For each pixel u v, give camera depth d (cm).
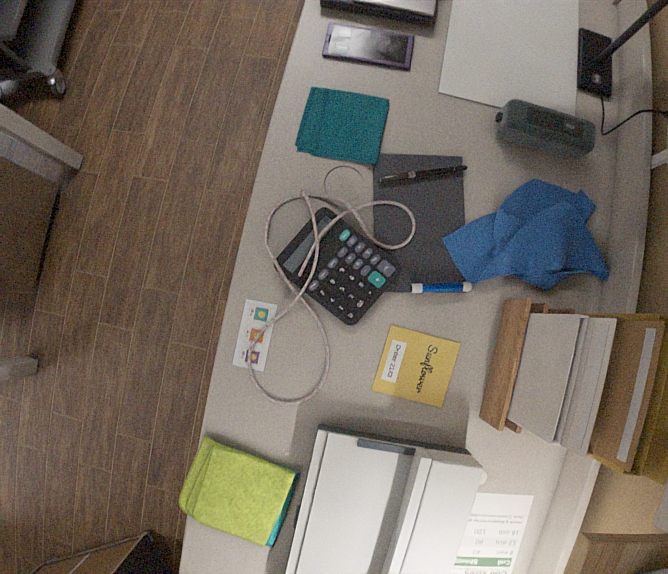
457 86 68.0
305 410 66.7
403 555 57.3
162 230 159.1
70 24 162.1
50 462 156.2
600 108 68.3
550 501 66.2
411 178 66.7
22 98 161.0
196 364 157.6
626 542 27.8
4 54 149.1
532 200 67.6
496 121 65.6
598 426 45.2
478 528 66.1
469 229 67.2
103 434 156.7
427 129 68.1
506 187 67.8
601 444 43.8
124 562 129.8
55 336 157.8
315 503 61.8
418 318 67.2
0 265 131.3
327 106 67.8
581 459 61.5
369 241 65.3
